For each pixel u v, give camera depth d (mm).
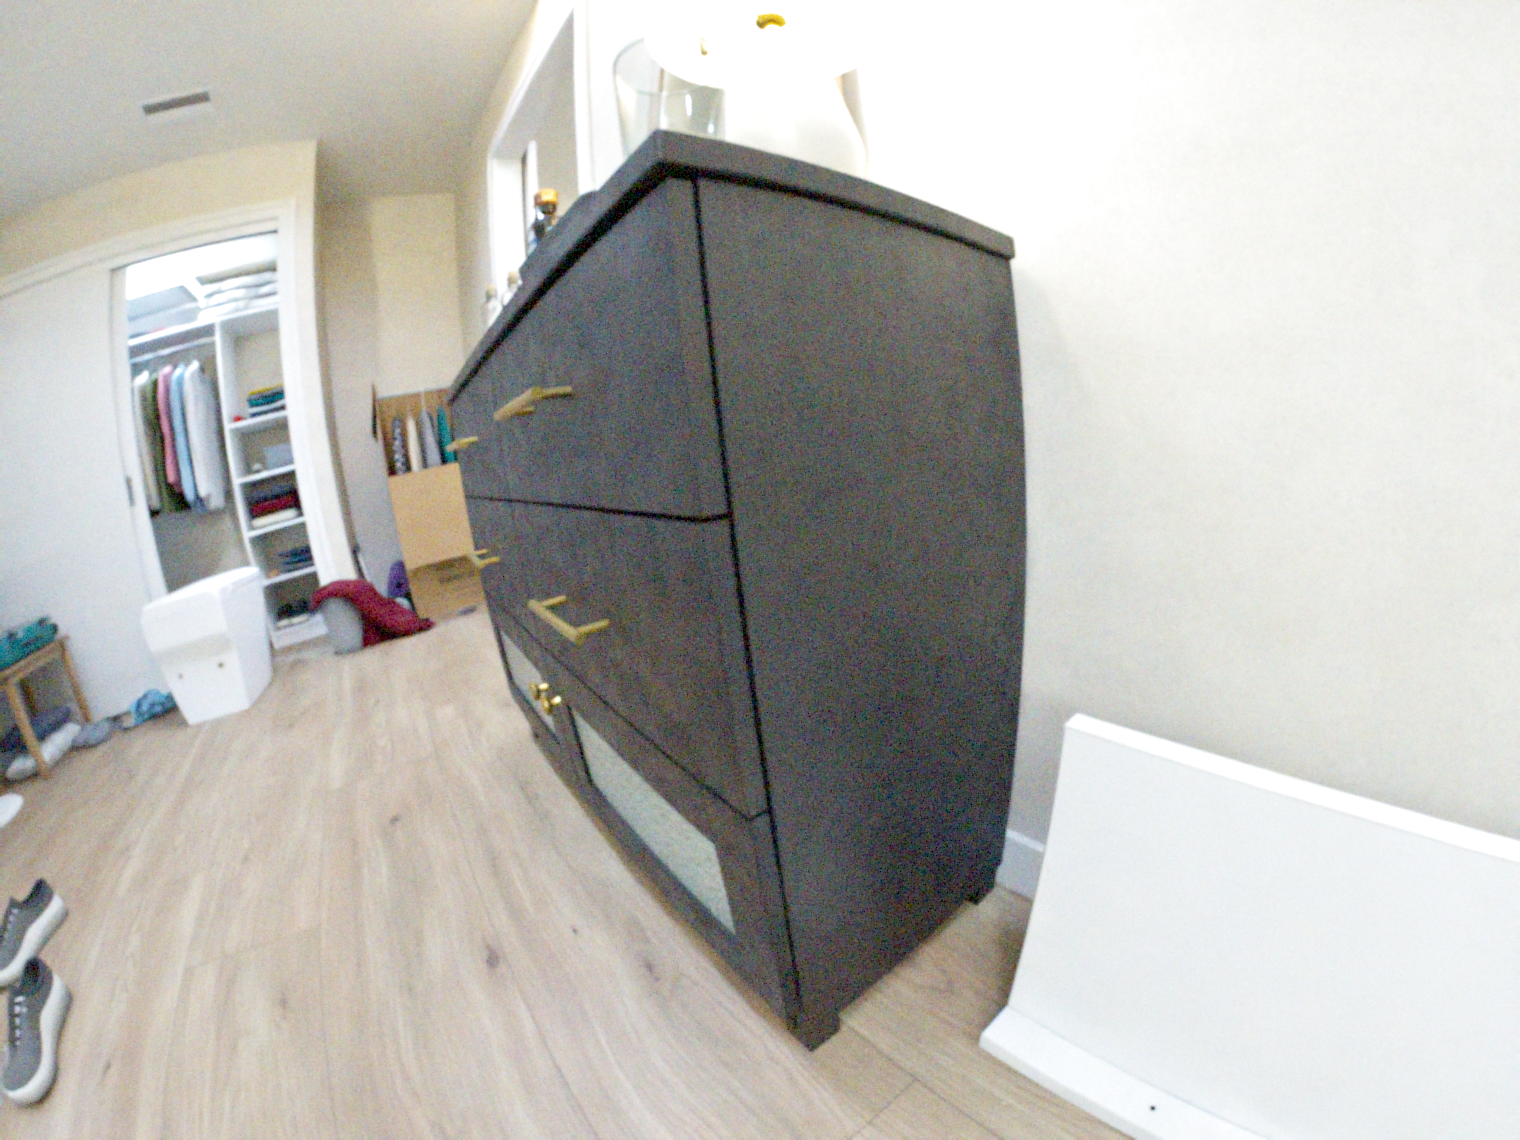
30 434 935
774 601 355
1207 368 385
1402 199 197
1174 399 418
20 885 419
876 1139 390
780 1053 503
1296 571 365
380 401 2494
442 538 2356
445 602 2477
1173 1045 335
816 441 356
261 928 599
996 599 537
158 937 497
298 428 1843
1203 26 250
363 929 650
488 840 892
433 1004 541
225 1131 258
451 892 756
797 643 374
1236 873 289
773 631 359
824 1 427
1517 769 199
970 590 502
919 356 409
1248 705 421
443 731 1307
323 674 1769
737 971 514
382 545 2761
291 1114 323
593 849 873
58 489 1089
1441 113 134
